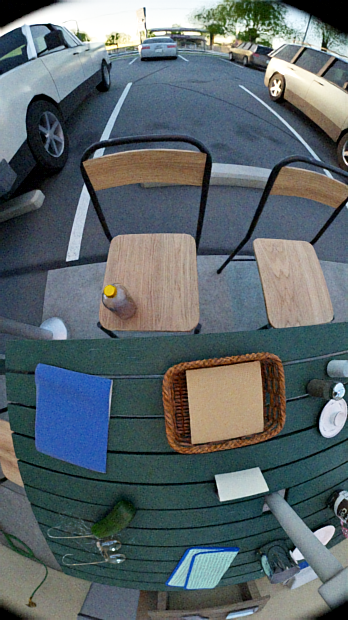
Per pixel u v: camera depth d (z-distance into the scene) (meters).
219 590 0.515
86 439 0.297
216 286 1.135
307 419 0.297
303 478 0.266
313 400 0.305
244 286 1.132
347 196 0.415
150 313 0.642
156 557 0.227
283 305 0.638
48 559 0.633
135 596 0.376
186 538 0.245
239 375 0.289
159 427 0.307
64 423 0.303
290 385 0.314
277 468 0.280
